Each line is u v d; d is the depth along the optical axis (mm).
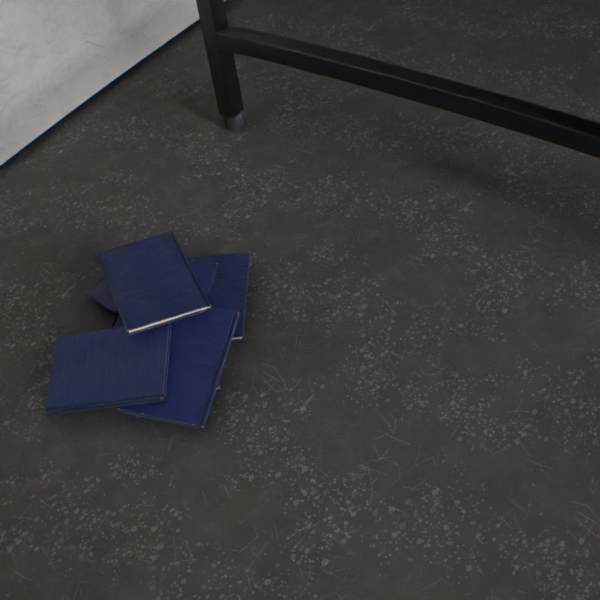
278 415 1296
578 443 1194
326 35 2069
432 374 1314
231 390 1340
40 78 1842
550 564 1073
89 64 1944
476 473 1184
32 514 1221
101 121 1923
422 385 1302
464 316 1387
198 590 1111
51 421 1338
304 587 1097
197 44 2117
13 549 1182
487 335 1354
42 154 1863
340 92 1881
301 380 1337
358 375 1331
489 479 1174
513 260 1461
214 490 1217
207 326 1353
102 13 1919
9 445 1314
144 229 1635
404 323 1392
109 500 1224
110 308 1466
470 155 1674
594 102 1757
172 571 1134
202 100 1927
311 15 2152
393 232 1544
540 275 1429
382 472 1205
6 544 1189
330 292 1460
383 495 1179
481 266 1460
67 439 1310
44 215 1707
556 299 1388
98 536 1184
